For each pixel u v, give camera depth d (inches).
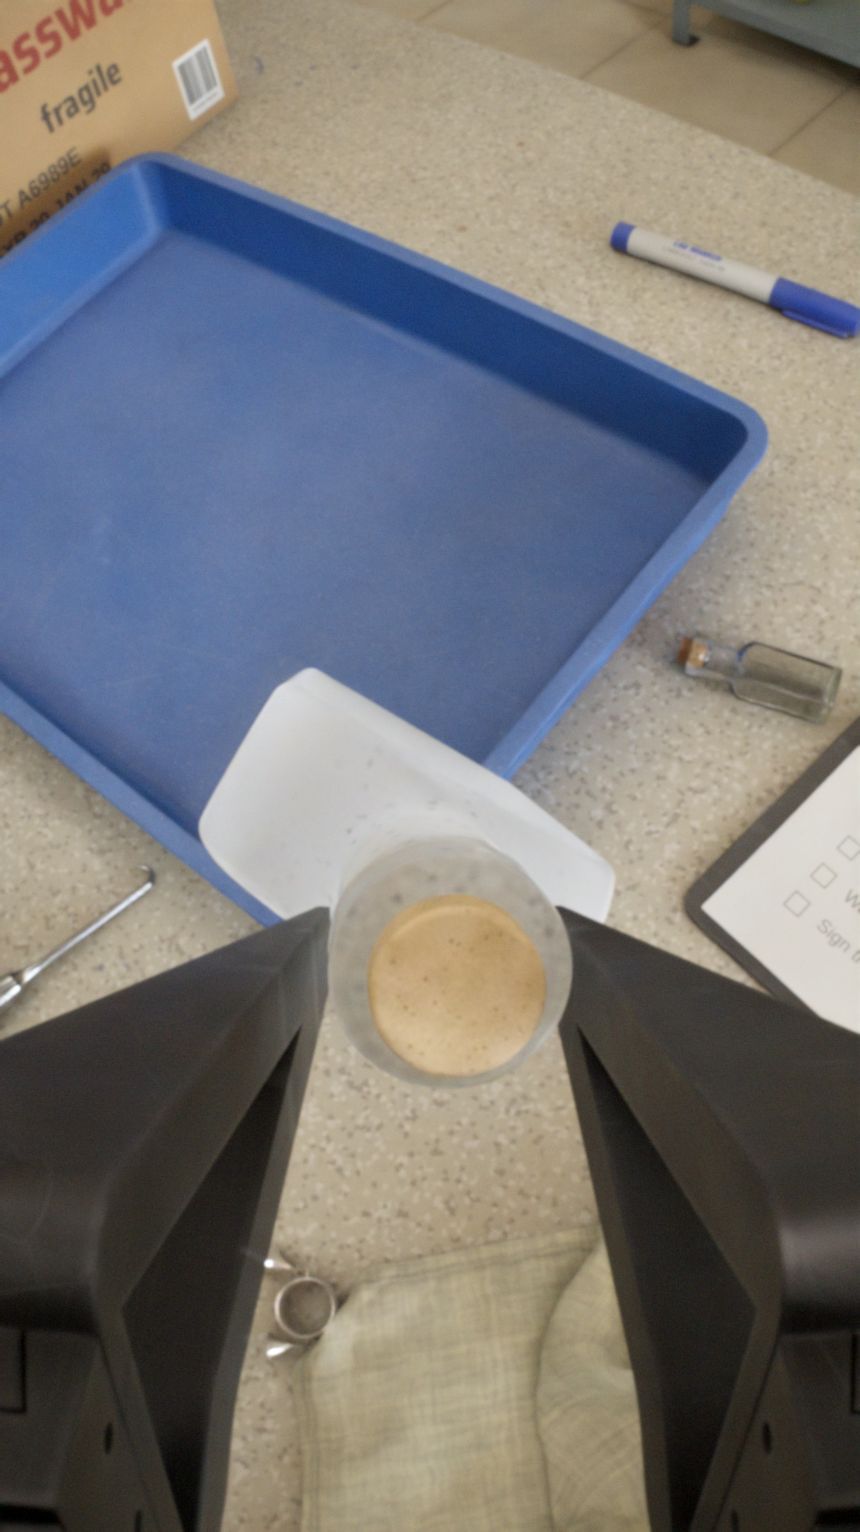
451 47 27.74
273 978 4.46
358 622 19.96
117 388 23.25
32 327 24.16
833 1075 3.36
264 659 19.87
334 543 20.76
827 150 71.28
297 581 20.50
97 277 24.74
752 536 19.97
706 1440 3.66
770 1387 2.68
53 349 24.08
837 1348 2.60
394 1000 4.39
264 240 23.56
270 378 22.79
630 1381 13.06
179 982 4.34
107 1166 2.83
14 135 23.26
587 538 20.16
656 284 22.94
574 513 20.42
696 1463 3.63
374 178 25.53
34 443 22.88
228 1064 3.83
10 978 17.54
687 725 18.55
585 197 24.40
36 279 23.62
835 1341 2.62
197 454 22.13
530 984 4.43
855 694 18.42
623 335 22.40
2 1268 2.64
